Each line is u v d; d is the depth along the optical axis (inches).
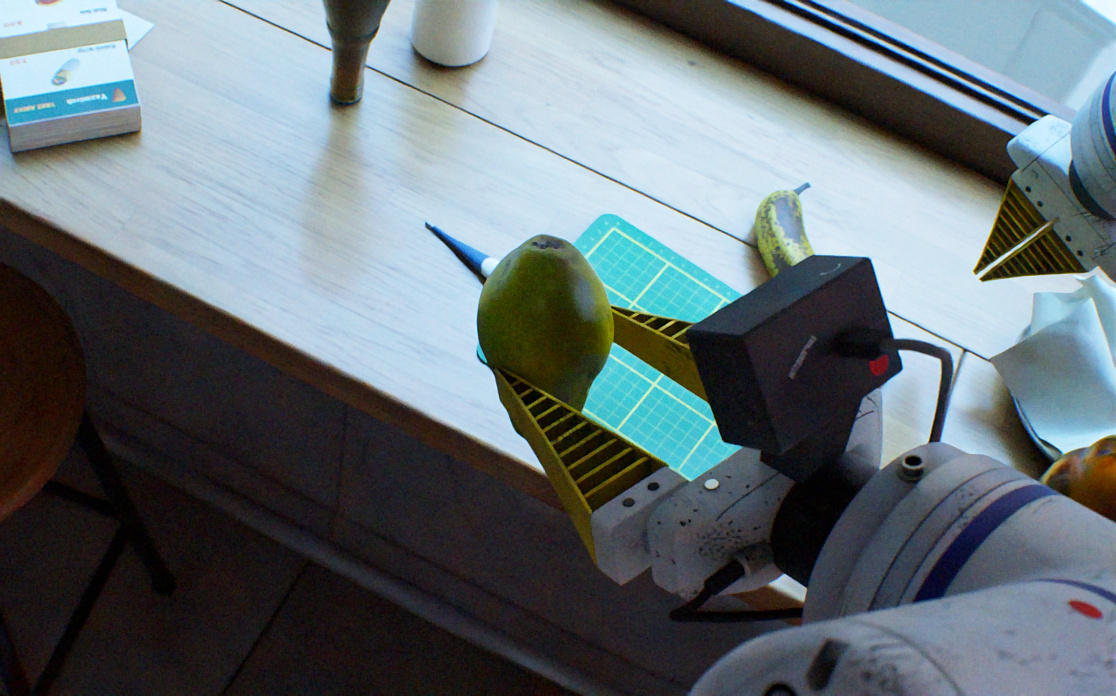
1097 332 39.46
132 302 63.37
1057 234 36.82
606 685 59.27
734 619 20.46
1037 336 40.07
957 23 82.53
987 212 46.27
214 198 41.22
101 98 41.20
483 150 43.98
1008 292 44.43
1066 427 40.31
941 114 46.22
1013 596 14.82
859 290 19.69
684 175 44.80
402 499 65.64
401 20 46.63
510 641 59.61
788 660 12.81
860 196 45.63
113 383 70.28
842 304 19.54
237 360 62.96
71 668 65.62
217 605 68.77
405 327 39.80
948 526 18.16
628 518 21.12
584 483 22.08
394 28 46.36
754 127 46.55
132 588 68.46
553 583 65.25
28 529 69.17
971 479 18.76
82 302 65.52
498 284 25.03
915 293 43.71
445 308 40.39
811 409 19.41
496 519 63.17
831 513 20.15
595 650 67.72
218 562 70.05
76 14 42.96
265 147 42.62
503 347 24.79
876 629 13.00
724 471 21.25
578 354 24.51
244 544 70.84
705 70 47.69
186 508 71.38
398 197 42.37
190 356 64.63
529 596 67.24
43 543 68.90
